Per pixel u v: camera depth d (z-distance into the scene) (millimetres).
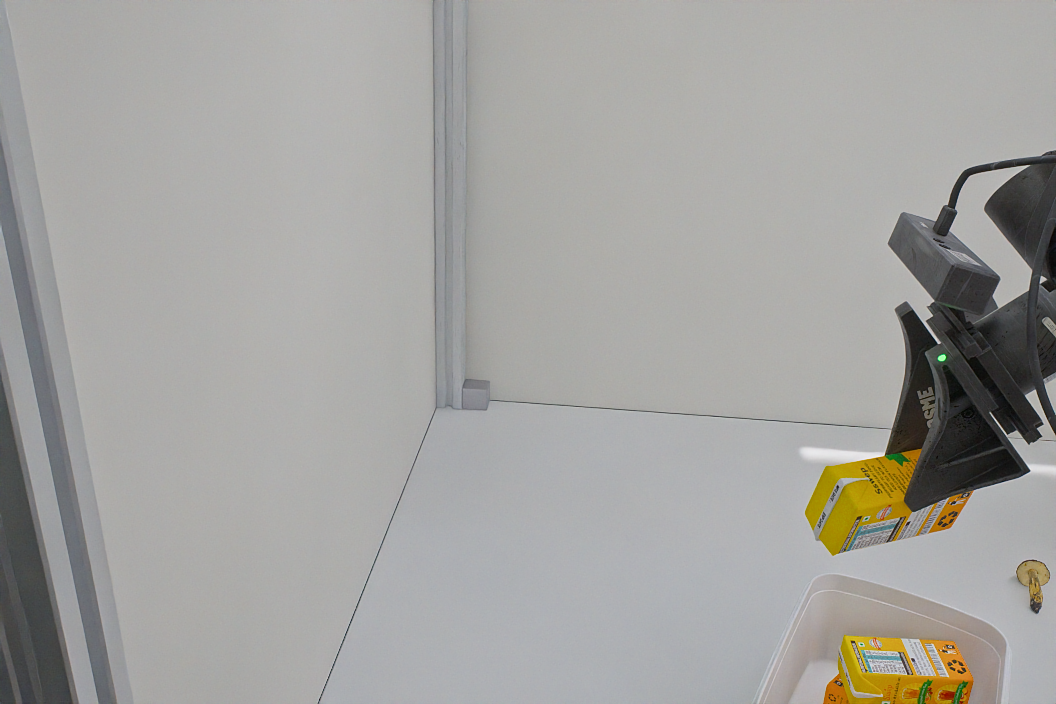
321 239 807
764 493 1268
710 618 1030
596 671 950
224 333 611
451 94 1271
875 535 663
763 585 1087
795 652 904
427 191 1270
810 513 682
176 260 535
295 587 801
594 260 1382
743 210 1332
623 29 1248
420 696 910
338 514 925
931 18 1209
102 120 447
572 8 1243
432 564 1100
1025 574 1101
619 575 1094
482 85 1293
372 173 967
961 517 1232
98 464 465
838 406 1443
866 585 931
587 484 1272
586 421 1437
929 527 681
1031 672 971
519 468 1304
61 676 378
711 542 1160
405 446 1239
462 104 1268
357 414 973
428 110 1238
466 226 1378
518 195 1352
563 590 1065
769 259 1358
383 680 928
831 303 1377
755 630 1015
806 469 1330
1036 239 603
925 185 1296
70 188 424
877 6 1209
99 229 451
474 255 1395
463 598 1046
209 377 592
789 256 1353
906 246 627
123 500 493
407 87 1103
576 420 1439
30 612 366
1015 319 603
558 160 1326
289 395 751
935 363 580
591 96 1286
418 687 921
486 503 1221
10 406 328
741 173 1311
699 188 1325
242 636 682
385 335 1077
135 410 499
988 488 1301
